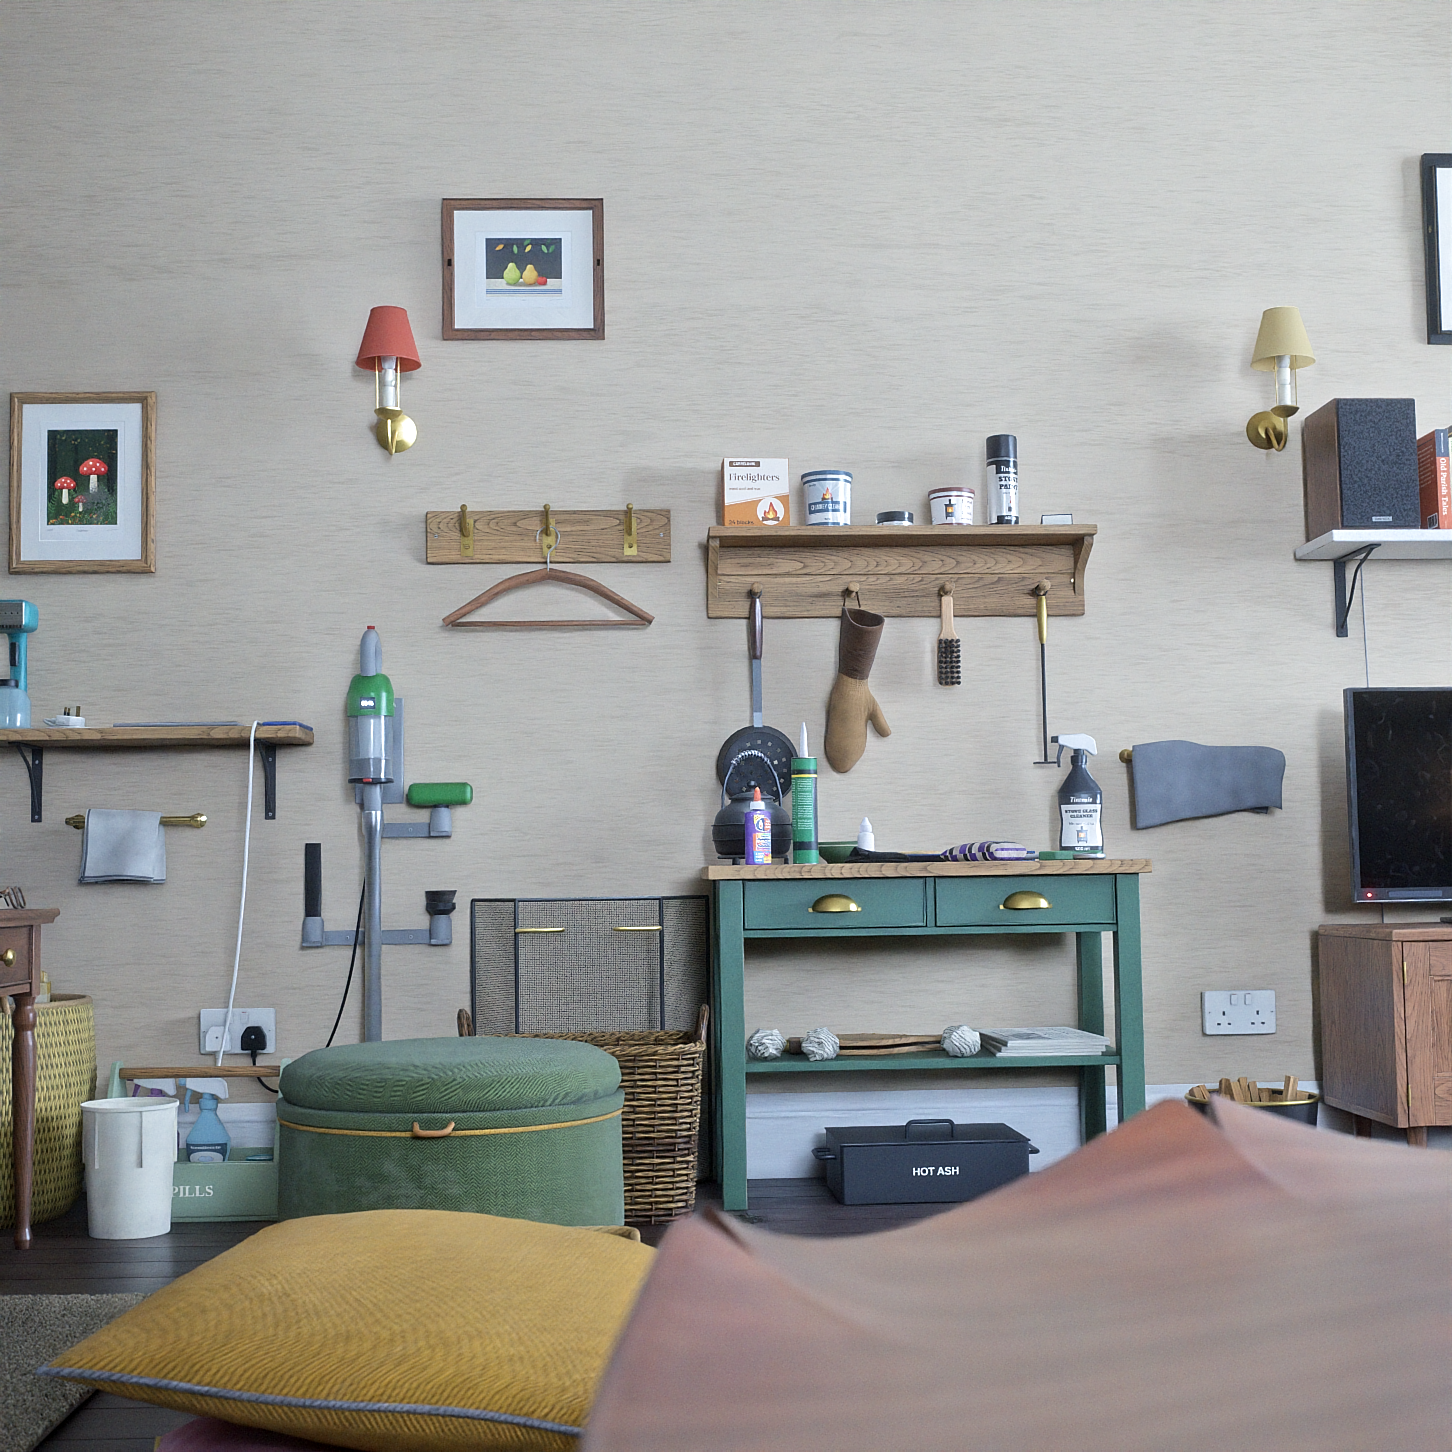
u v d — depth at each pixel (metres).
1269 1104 3.554
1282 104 4.187
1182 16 4.192
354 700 3.821
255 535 4.006
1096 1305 0.562
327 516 4.016
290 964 3.940
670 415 4.067
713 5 4.143
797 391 4.085
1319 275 4.160
